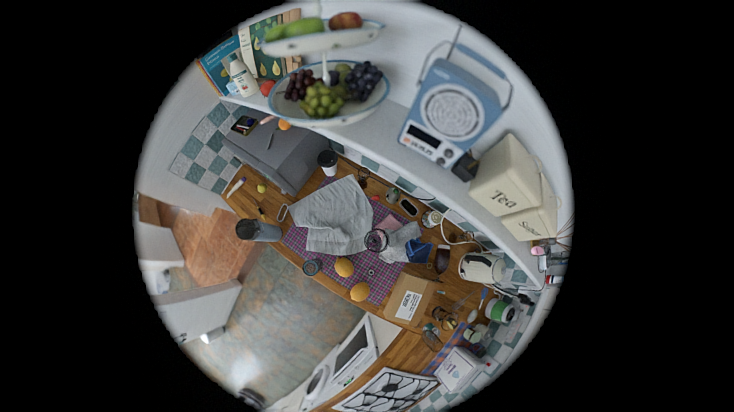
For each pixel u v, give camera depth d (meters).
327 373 0.820
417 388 0.415
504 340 0.338
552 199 0.132
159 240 1.092
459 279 0.618
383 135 0.301
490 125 0.134
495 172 0.192
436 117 0.183
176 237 1.507
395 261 0.645
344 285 0.621
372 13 0.118
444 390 0.371
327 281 0.625
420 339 0.549
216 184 0.651
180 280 1.336
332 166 0.640
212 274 1.419
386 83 0.236
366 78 0.212
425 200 0.633
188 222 1.575
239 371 1.028
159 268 1.062
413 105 0.190
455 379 0.320
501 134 0.210
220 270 1.441
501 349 0.311
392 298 0.573
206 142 0.466
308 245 0.659
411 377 0.469
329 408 0.400
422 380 0.461
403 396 0.426
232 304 1.320
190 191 0.499
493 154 0.211
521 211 0.195
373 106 0.212
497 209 0.235
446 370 0.422
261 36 0.180
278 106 0.250
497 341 0.383
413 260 0.628
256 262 1.487
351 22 0.113
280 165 0.476
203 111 0.358
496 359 0.284
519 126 0.157
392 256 0.628
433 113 0.180
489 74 0.123
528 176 0.139
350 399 0.431
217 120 0.454
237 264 1.471
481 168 0.244
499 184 0.186
